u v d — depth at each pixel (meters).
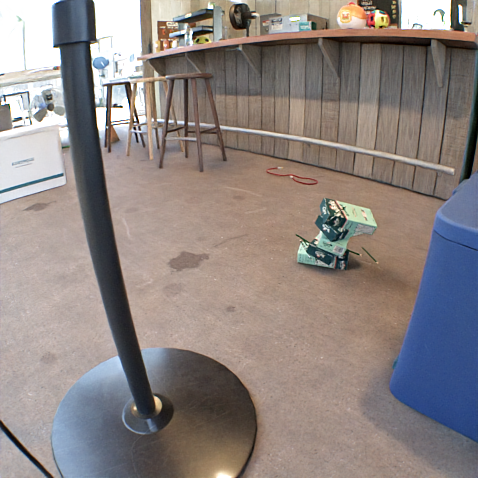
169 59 3.211
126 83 2.862
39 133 1.881
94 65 9.657
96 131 0.357
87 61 0.318
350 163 2.158
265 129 2.609
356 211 1.044
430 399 0.559
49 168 2.008
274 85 2.396
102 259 0.413
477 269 0.433
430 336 0.527
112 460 0.493
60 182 2.095
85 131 0.345
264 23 4.963
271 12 4.912
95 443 0.521
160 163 2.366
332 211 1.012
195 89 2.096
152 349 0.772
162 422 0.559
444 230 0.462
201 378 0.683
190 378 0.680
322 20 4.100
